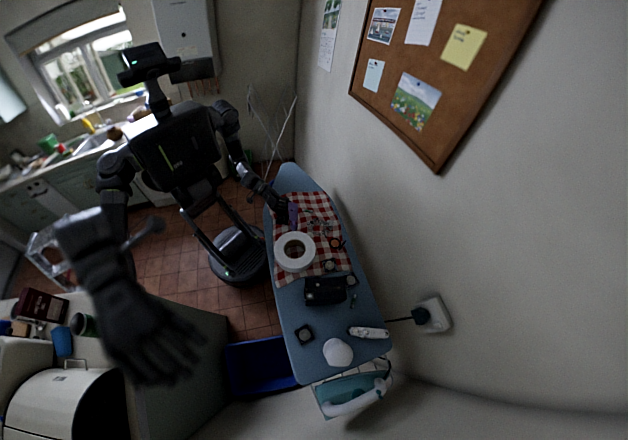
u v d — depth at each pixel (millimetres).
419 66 305
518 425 126
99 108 852
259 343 1073
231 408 587
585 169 107
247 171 664
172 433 257
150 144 365
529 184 185
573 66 80
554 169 146
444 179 345
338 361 381
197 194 668
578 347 105
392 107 428
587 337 97
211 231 1532
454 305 354
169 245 1347
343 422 377
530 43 113
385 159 533
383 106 464
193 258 1338
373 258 727
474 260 300
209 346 758
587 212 112
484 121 229
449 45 221
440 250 387
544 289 169
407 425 278
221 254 1080
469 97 232
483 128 235
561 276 146
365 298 608
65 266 538
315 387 404
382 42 375
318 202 845
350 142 734
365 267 817
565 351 121
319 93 978
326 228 763
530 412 133
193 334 151
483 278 281
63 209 852
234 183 1948
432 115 321
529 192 187
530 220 191
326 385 405
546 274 168
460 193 313
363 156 657
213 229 1549
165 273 1192
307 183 913
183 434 291
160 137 382
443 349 386
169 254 1298
